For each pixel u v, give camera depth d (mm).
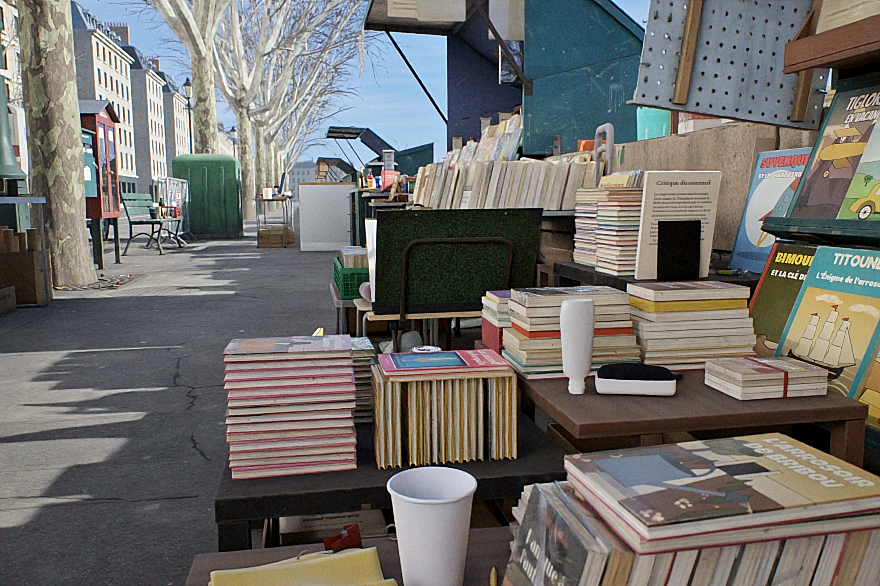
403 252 2279
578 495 541
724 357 1211
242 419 1072
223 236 13630
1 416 2378
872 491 474
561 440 1369
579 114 3700
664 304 1188
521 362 1170
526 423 1322
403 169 9908
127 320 4289
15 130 9242
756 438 580
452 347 3410
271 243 10847
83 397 2600
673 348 1199
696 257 1607
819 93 1702
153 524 1569
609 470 520
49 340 3688
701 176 1571
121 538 1505
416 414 1115
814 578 486
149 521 1584
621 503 464
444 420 1113
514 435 1138
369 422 1336
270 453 1084
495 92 5605
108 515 1616
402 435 1194
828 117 1488
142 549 1456
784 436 583
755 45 1653
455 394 1118
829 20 1365
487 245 2330
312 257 8908
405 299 2371
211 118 16601
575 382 1061
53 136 5987
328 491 1028
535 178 2911
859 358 1183
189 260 8645
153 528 1550
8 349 3471
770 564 479
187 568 1379
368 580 732
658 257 1591
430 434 1115
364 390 1327
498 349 1328
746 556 469
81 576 1353
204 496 1715
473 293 2414
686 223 1593
